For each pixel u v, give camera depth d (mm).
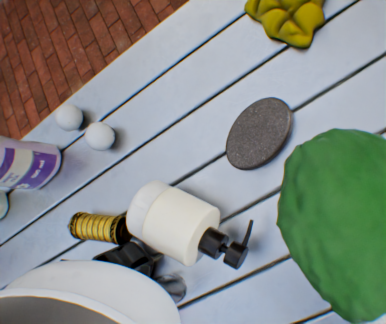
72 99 611
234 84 489
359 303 360
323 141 399
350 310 364
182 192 457
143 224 439
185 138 512
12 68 1796
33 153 557
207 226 436
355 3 435
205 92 505
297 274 433
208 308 478
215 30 506
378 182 370
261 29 476
